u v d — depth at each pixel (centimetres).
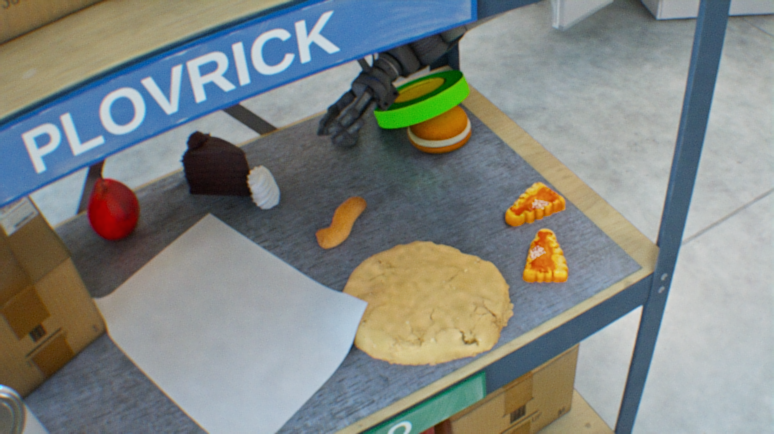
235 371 68.3
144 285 76.1
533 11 248.8
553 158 94.4
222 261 79.5
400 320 71.4
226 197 87.7
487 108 102.6
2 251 62.6
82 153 33.5
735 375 138.2
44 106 30.6
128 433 61.6
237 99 38.1
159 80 34.3
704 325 147.8
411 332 70.2
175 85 35.1
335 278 78.2
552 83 214.2
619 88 213.0
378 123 96.6
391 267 76.4
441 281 75.3
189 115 36.7
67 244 80.5
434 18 43.0
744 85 216.9
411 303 73.6
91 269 77.6
